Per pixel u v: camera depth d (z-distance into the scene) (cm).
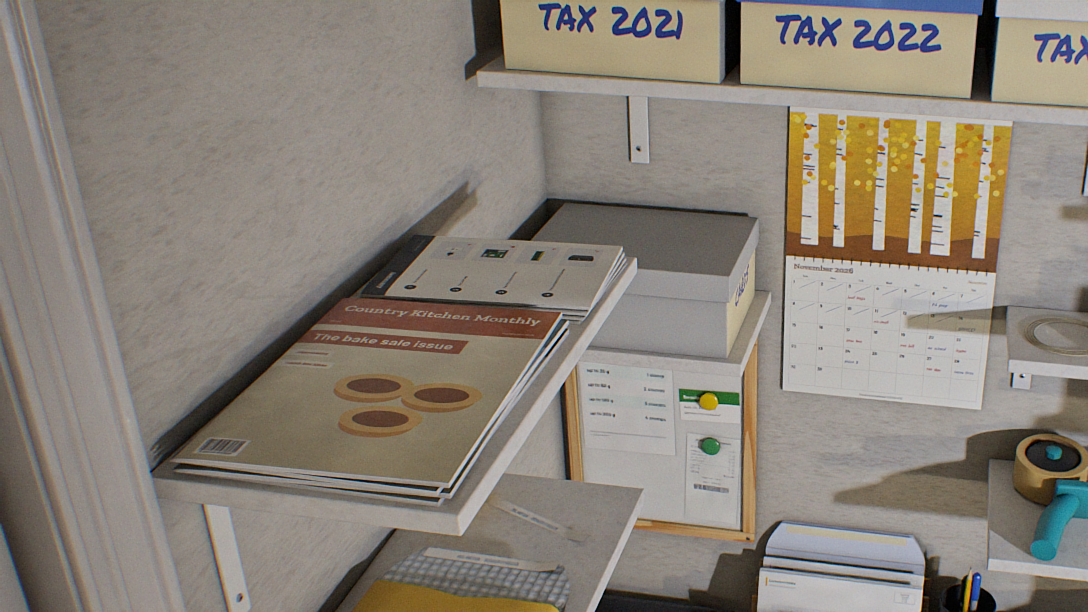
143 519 83.7
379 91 115.0
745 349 150.4
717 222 157.9
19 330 71.1
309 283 105.7
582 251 119.7
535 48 131.3
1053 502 155.6
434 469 83.9
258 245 97.2
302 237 103.8
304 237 104.1
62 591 79.1
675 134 158.2
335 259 109.8
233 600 97.4
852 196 157.4
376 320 104.6
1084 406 165.8
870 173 155.6
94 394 78.0
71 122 75.1
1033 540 150.1
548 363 101.7
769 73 127.9
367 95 112.8
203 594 94.0
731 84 129.0
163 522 88.2
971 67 124.0
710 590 191.4
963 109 125.1
